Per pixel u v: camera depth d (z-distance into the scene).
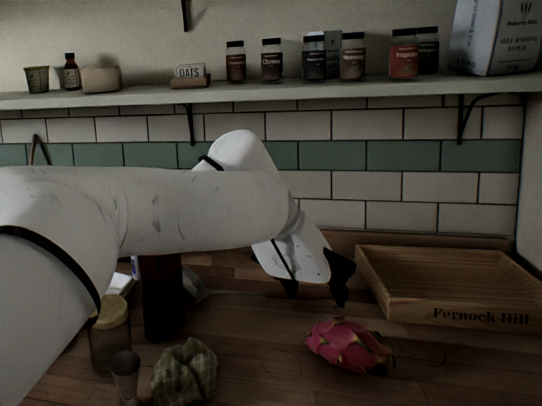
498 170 0.834
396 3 0.833
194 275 0.857
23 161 1.136
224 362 0.660
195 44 0.957
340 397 0.581
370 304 0.773
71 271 0.214
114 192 0.320
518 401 0.555
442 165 0.860
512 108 0.809
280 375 0.627
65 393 0.625
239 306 0.796
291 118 0.924
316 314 0.757
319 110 0.909
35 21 1.055
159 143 1.020
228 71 0.855
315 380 0.613
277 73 0.794
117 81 0.863
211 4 0.931
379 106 0.872
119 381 0.555
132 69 1.009
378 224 0.917
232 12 0.922
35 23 1.056
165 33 0.971
